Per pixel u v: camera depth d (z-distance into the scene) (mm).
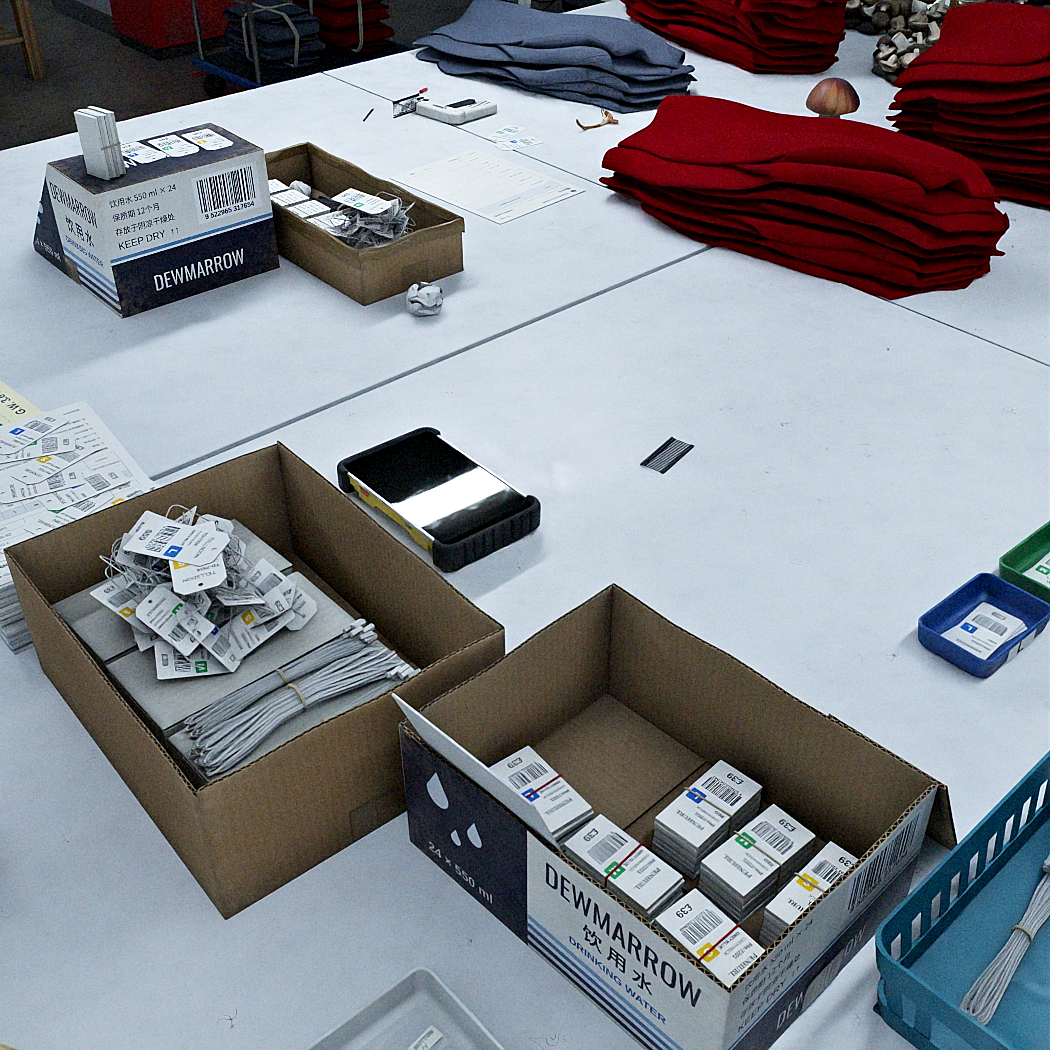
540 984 949
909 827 918
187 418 1611
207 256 1880
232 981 954
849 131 1997
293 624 1130
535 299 1878
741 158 1980
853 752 975
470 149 2391
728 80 2720
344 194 1909
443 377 1691
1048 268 1950
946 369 1699
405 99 2514
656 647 1104
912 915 923
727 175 1988
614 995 903
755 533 1405
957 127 2196
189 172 1799
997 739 1149
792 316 1827
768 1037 891
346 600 1305
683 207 2065
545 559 1369
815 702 1189
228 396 1655
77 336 1793
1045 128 2096
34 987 951
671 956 820
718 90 2666
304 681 1048
